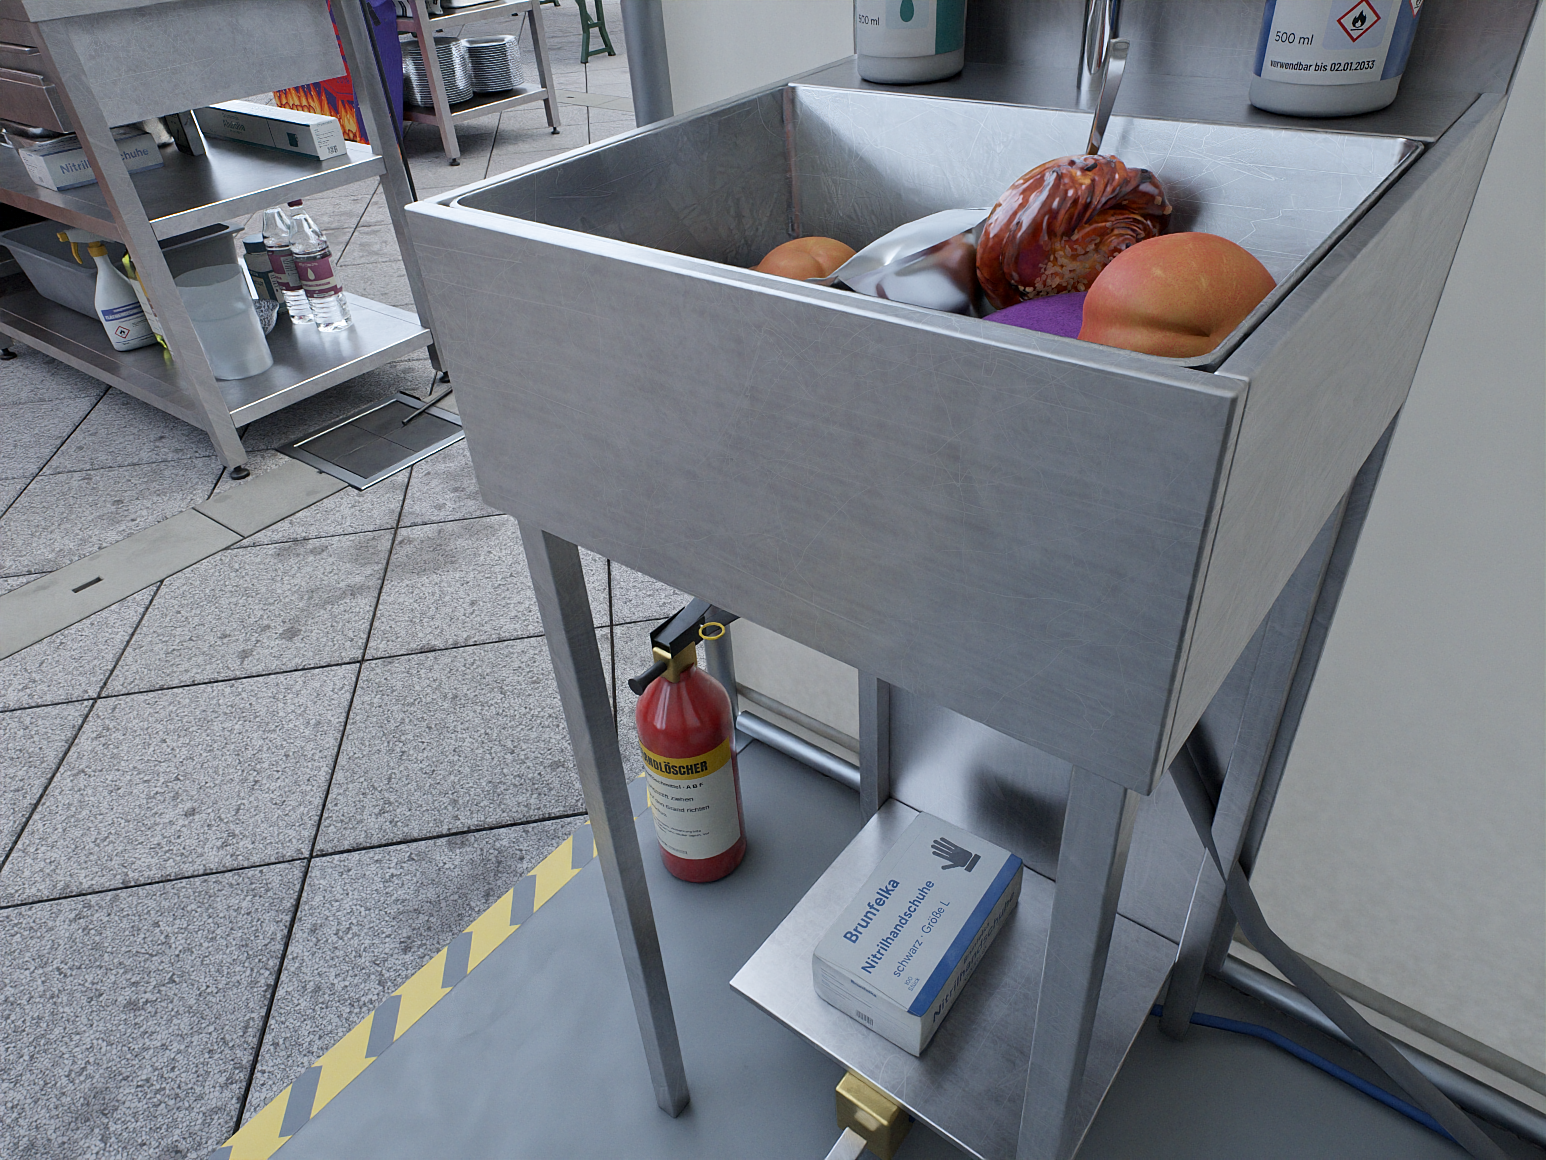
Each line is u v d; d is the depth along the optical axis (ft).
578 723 2.446
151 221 6.277
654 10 3.159
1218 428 1.080
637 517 1.805
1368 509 2.380
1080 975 1.745
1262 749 2.773
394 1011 3.857
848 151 2.343
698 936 4.028
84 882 4.463
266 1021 3.916
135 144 7.153
